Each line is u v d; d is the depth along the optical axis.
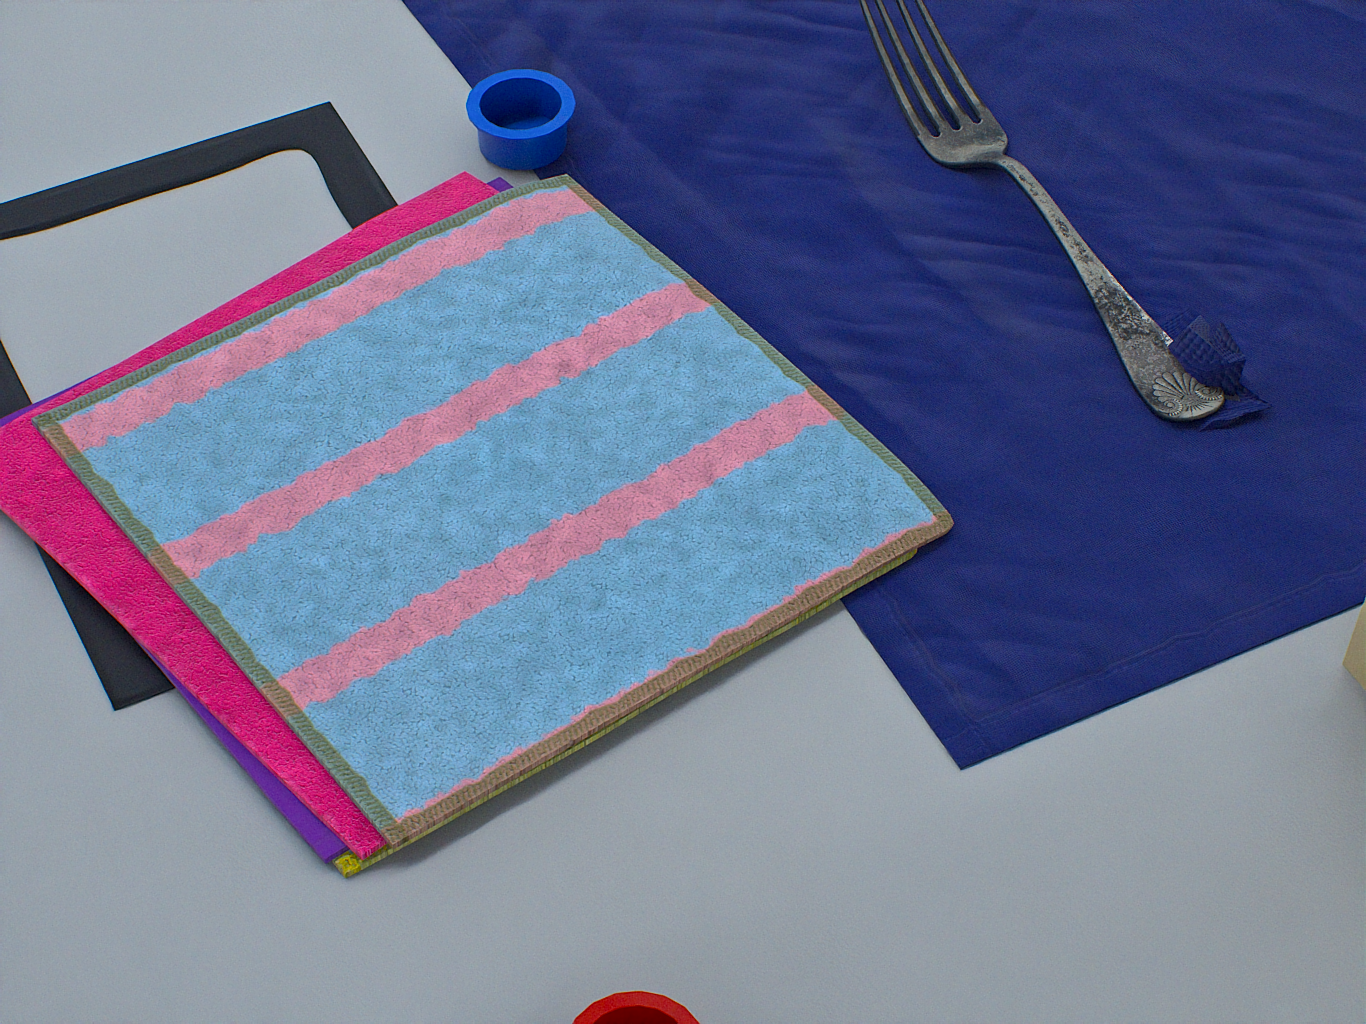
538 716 0.758
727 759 0.759
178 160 0.914
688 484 0.812
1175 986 0.713
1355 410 0.842
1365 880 0.734
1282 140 0.921
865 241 0.890
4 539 0.810
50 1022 0.706
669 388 0.837
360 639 0.775
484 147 0.912
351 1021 0.706
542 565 0.792
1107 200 0.902
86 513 0.807
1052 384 0.849
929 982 0.714
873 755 0.760
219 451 0.821
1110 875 0.735
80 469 0.815
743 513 0.805
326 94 0.937
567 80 0.940
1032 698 0.771
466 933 0.723
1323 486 0.822
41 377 0.852
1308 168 0.912
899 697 0.773
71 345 0.861
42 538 0.800
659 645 0.774
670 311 0.857
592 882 0.733
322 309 0.859
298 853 0.739
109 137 0.923
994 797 0.751
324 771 0.749
